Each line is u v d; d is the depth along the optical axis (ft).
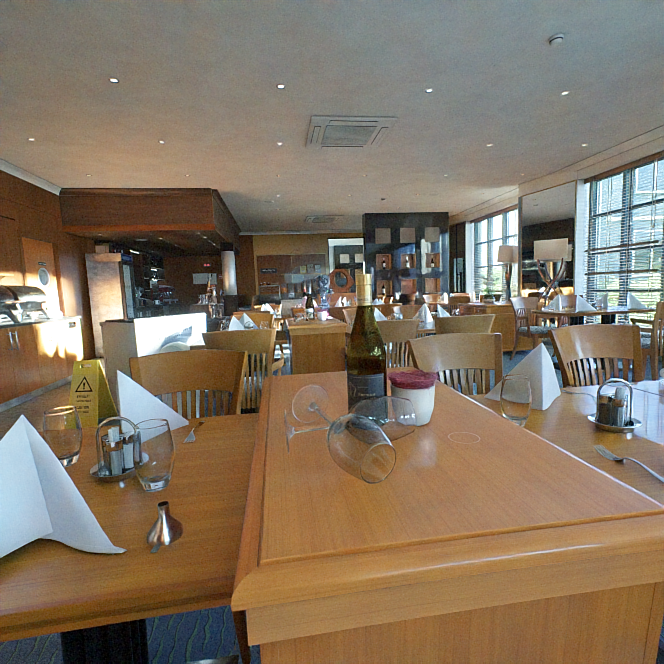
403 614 1.407
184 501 2.517
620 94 13.647
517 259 24.335
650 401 4.144
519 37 10.184
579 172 21.524
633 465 2.762
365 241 33.264
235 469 2.936
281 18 9.076
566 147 18.785
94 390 11.419
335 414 2.908
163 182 21.679
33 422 12.499
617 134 17.432
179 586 1.792
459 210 33.542
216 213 25.016
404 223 33.453
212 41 9.798
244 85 11.896
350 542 1.443
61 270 22.068
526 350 21.600
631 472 2.665
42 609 1.708
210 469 2.955
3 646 4.465
